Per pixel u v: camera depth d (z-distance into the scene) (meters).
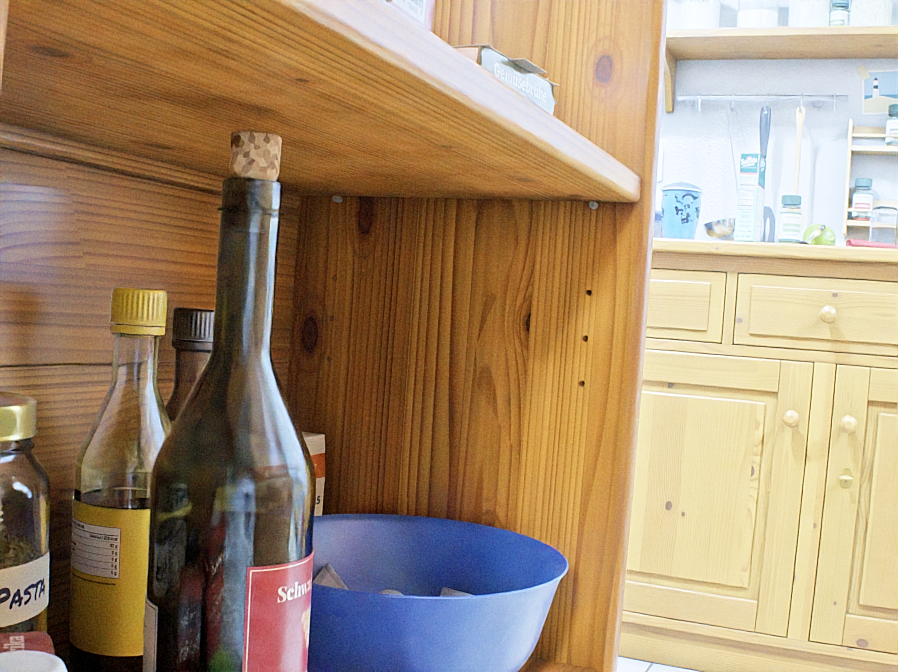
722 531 1.928
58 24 0.311
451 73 0.381
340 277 0.778
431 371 0.746
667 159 2.423
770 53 2.268
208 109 0.447
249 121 0.472
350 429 0.774
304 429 0.791
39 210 0.545
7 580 0.417
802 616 1.863
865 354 1.931
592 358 0.697
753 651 1.910
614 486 0.690
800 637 1.864
